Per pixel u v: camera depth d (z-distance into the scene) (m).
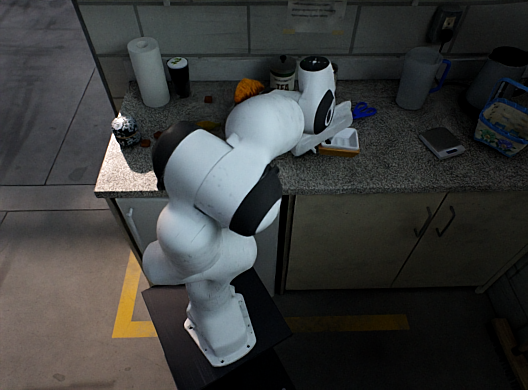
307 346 1.783
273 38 1.454
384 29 1.442
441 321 1.867
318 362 1.740
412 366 1.735
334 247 1.549
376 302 1.923
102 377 1.686
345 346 1.786
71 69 3.137
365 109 1.466
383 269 1.713
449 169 1.275
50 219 2.207
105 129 2.691
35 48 3.321
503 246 1.587
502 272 1.778
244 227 0.551
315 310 1.892
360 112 1.439
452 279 1.817
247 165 0.559
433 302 1.928
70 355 1.742
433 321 1.867
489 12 1.406
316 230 1.445
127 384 1.670
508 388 1.689
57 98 2.899
